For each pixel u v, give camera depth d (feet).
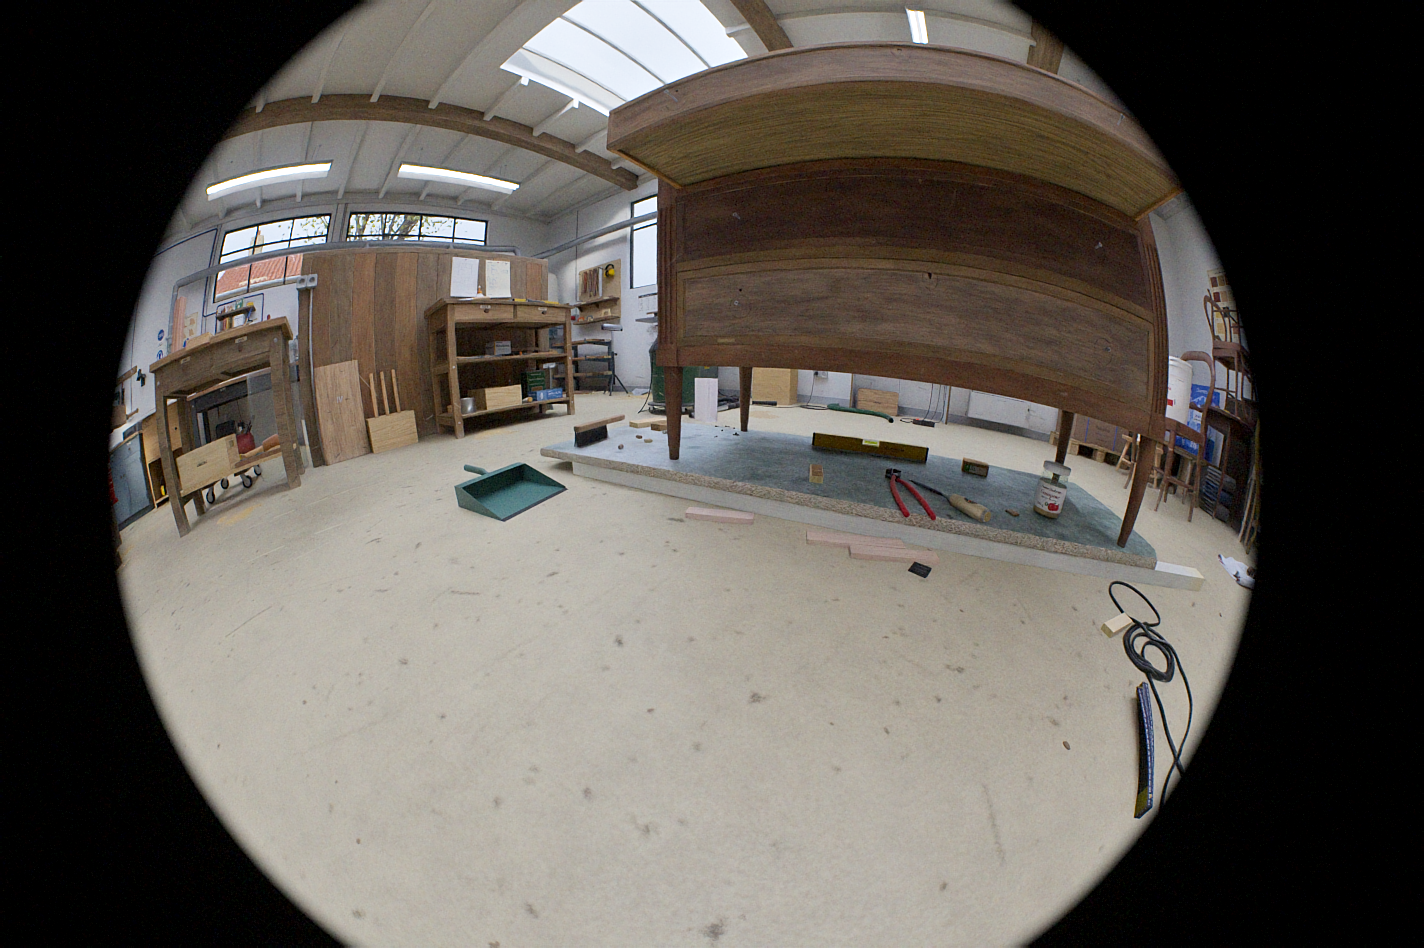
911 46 0.459
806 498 2.326
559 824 0.585
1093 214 0.618
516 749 0.801
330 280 3.459
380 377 5.019
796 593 1.633
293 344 6.106
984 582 1.506
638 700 1.053
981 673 0.943
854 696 1.006
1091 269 0.836
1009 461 4.174
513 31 2.259
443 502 2.724
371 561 1.695
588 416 7.538
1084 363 1.105
